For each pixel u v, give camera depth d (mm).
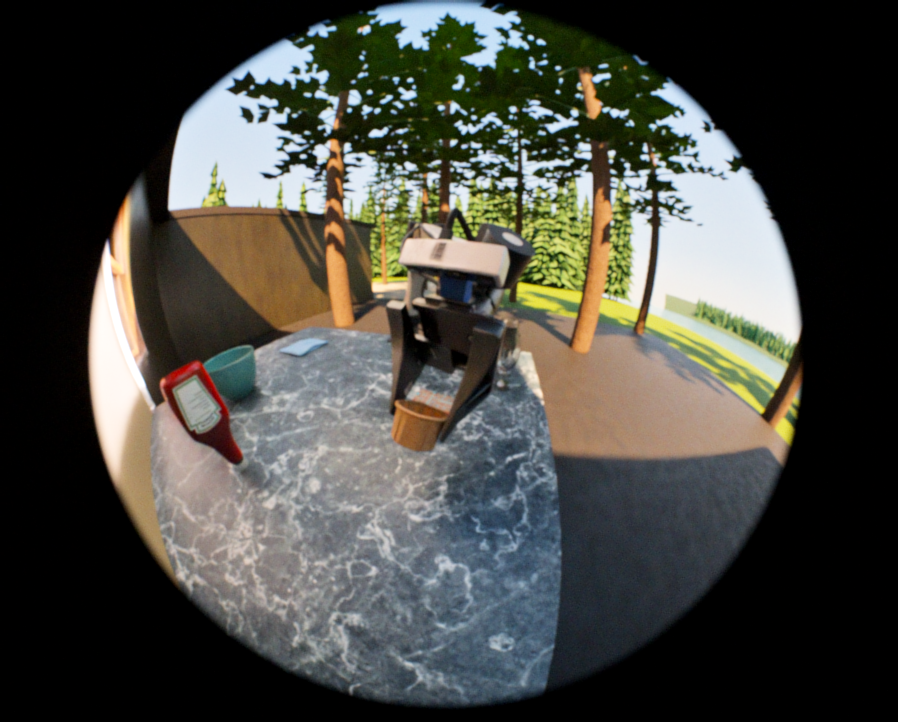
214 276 1991
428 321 207
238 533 95
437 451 299
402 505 208
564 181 2563
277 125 846
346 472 244
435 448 305
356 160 3834
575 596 300
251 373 367
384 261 13682
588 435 1241
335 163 2330
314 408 370
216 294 2141
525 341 3192
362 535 160
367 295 7333
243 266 2595
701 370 2083
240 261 2484
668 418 1191
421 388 469
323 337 801
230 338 2653
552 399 1713
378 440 313
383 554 142
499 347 147
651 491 643
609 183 1550
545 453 284
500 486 236
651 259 3527
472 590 107
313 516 166
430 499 219
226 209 1671
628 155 1122
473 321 148
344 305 3725
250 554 80
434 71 1192
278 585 64
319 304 5150
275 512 150
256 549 91
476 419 372
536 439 316
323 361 581
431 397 426
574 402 1647
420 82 1229
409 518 191
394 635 54
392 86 1308
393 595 98
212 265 1873
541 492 218
